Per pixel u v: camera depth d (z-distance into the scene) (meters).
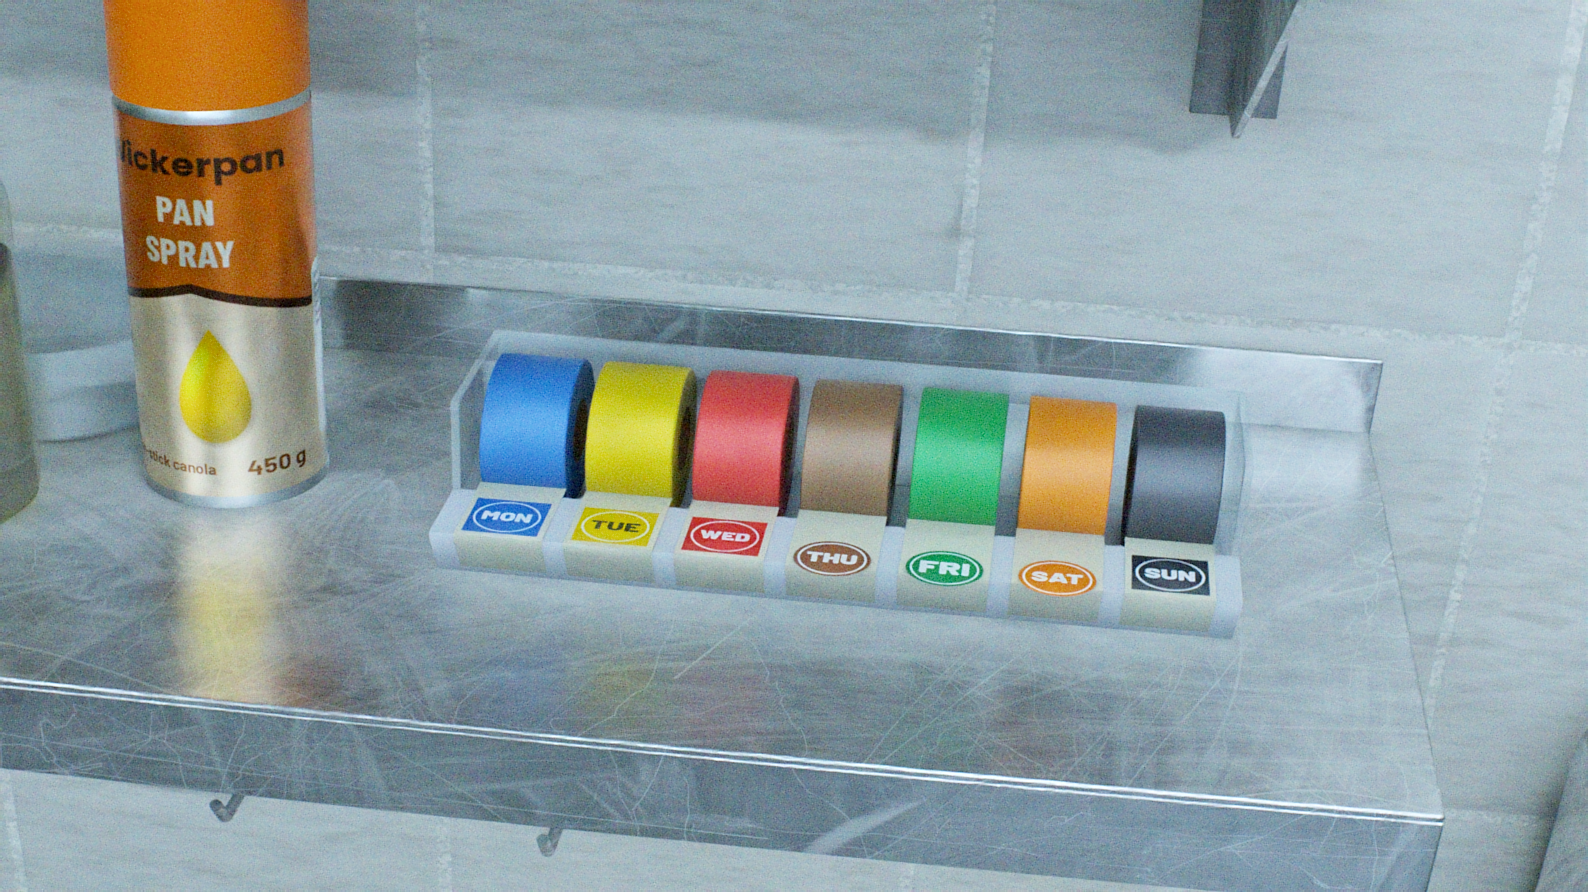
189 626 0.791
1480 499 0.977
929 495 0.826
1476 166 0.906
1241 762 0.743
